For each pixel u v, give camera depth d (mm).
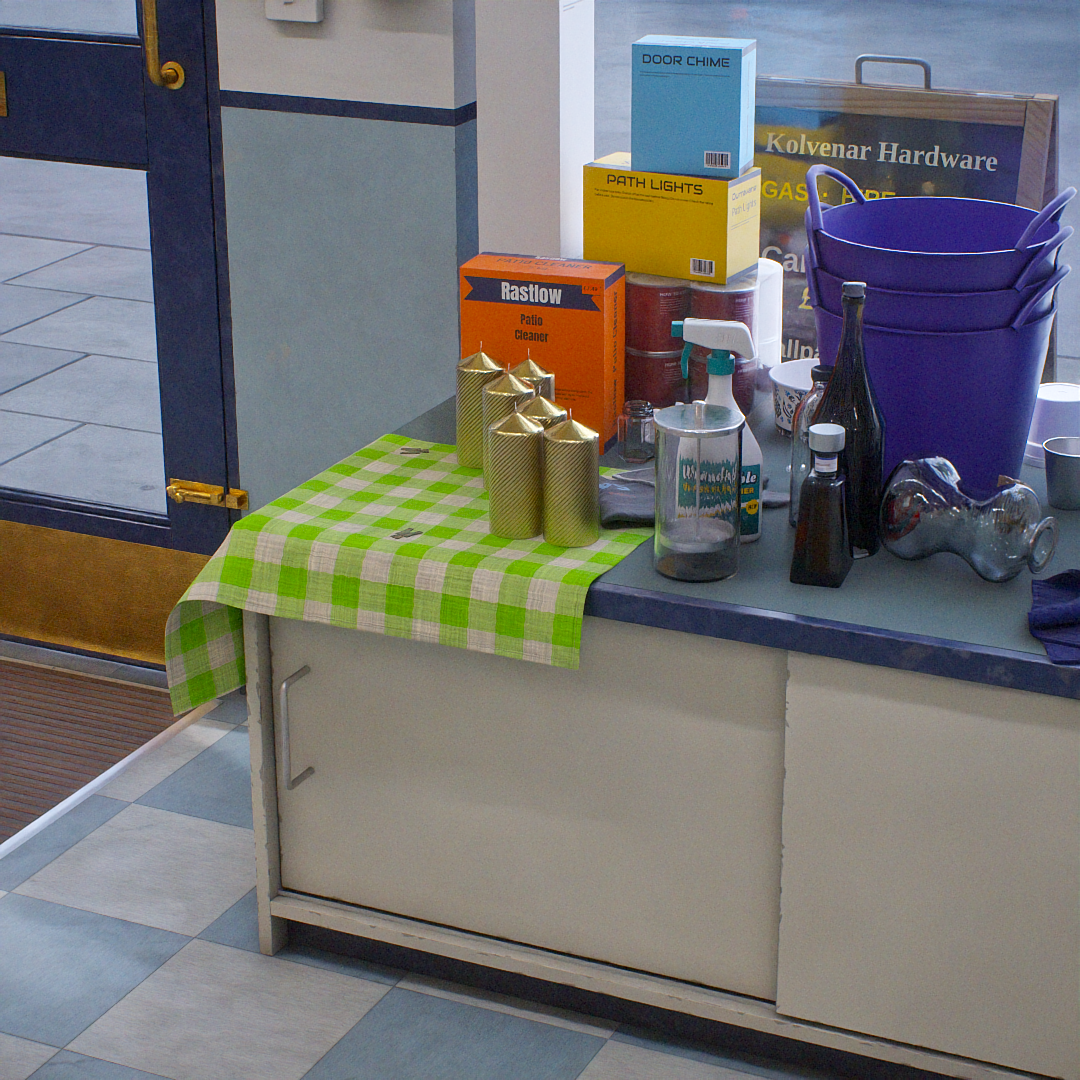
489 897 3109
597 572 2886
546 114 3409
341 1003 3150
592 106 3506
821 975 2908
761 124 4235
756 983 2979
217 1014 3127
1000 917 2782
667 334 3368
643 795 2962
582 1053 3038
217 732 3910
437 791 3091
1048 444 3105
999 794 2733
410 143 3583
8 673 4120
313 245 3709
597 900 3040
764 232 4253
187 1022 3110
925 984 2851
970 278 2951
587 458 2936
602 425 3282
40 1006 3147
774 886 2924
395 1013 3127
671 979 3042
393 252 3654
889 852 2816
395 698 3072
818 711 2796
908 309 2972
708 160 3312
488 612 2900
